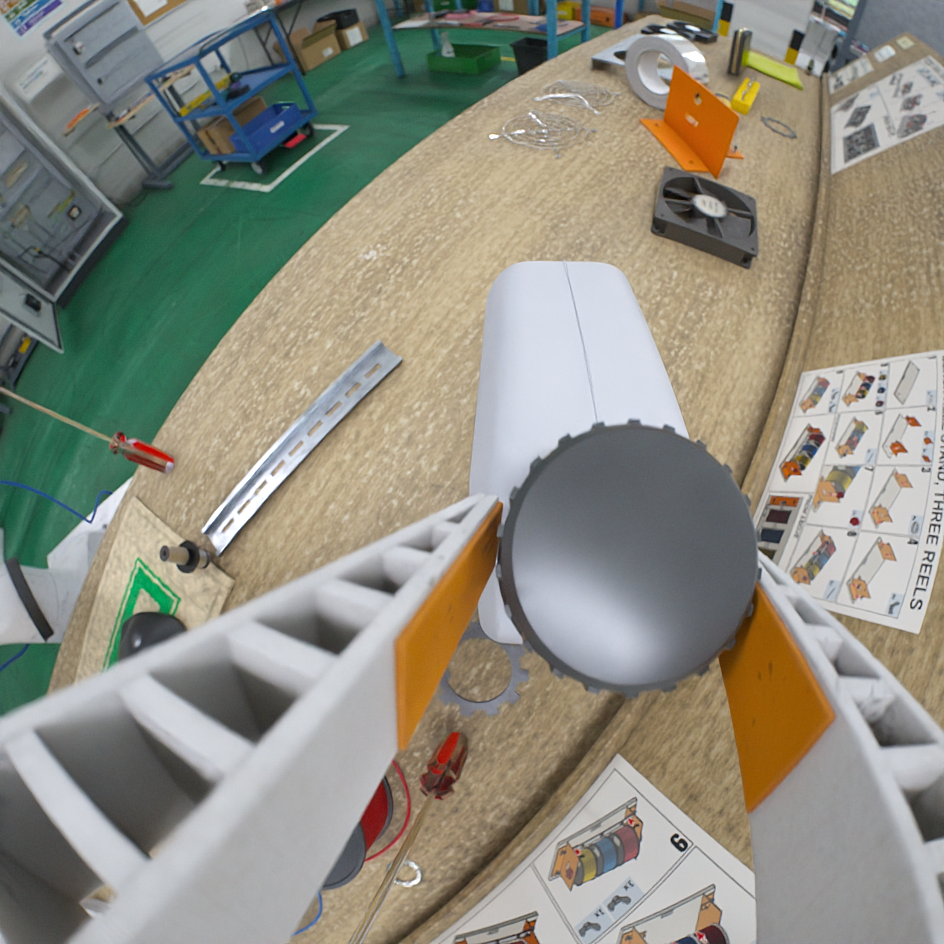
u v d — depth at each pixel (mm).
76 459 1468
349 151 1672
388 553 52
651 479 54
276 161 1772
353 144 1688
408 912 247
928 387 158
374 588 52
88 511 1378
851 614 159
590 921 156
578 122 426
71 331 1763
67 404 1585
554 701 283
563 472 56
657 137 407
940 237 155
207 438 381
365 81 1951
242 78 1400
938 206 155
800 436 259
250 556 344
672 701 237
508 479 88
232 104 1223
